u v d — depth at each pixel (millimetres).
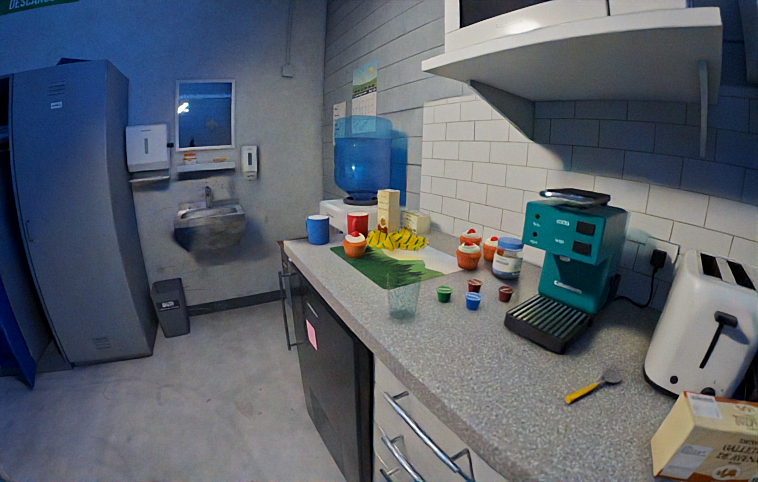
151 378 1299
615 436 254
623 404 300
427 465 474
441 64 532
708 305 248
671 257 501
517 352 450
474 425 310
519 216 891
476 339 493
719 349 228
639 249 577
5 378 830
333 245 1005
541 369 402
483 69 529
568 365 403
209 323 1944
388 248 943
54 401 885
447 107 1091
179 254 1868
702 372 244
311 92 2113
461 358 443
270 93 1953
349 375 641
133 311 1350
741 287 225
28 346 971
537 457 252
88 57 1180
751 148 316
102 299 1232
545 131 767
